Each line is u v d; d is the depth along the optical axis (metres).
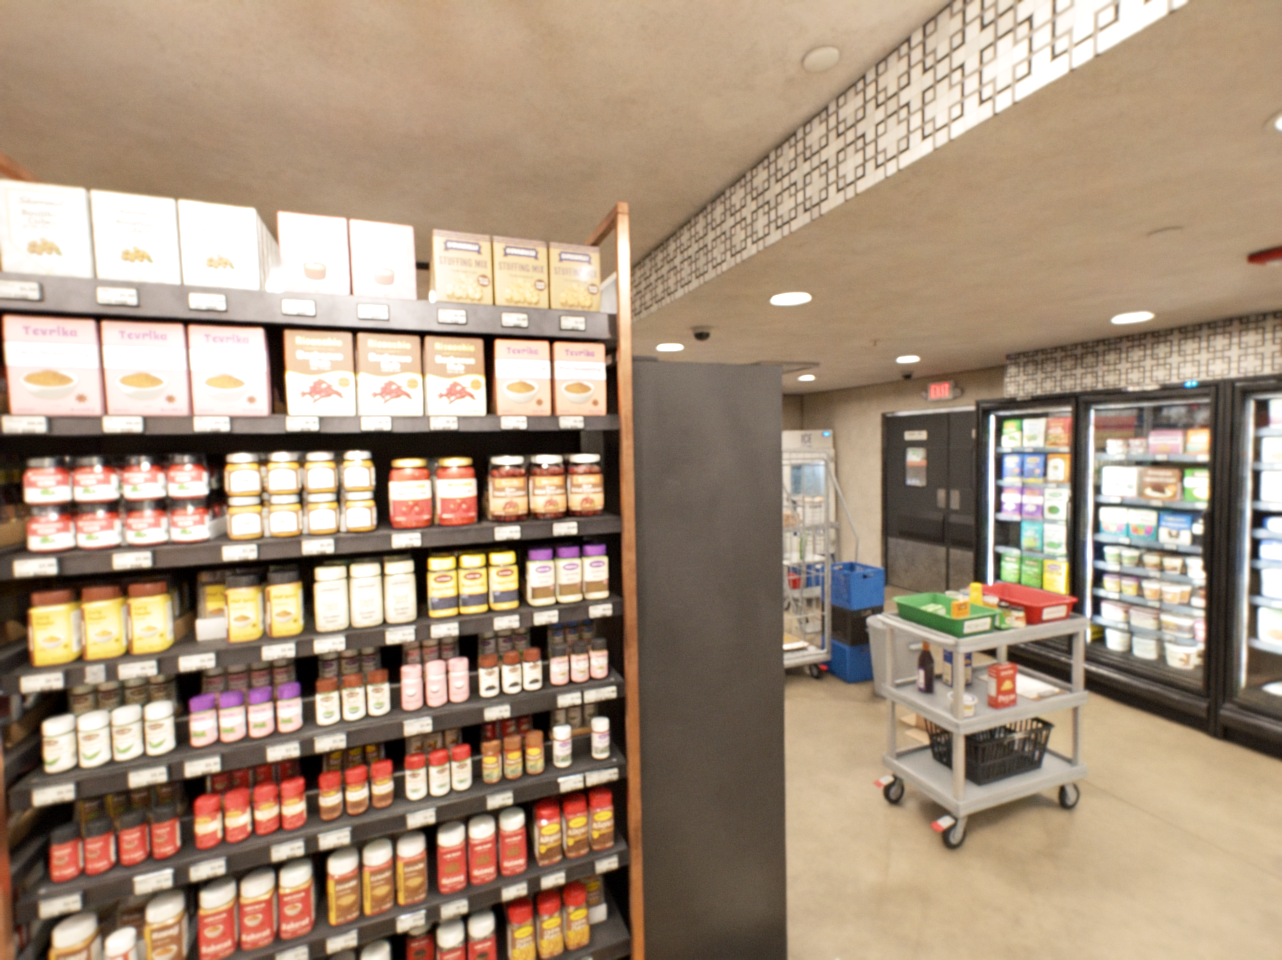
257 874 1.396
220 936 1.338
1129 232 2.051
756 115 1.731
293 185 2.129
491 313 1.467
